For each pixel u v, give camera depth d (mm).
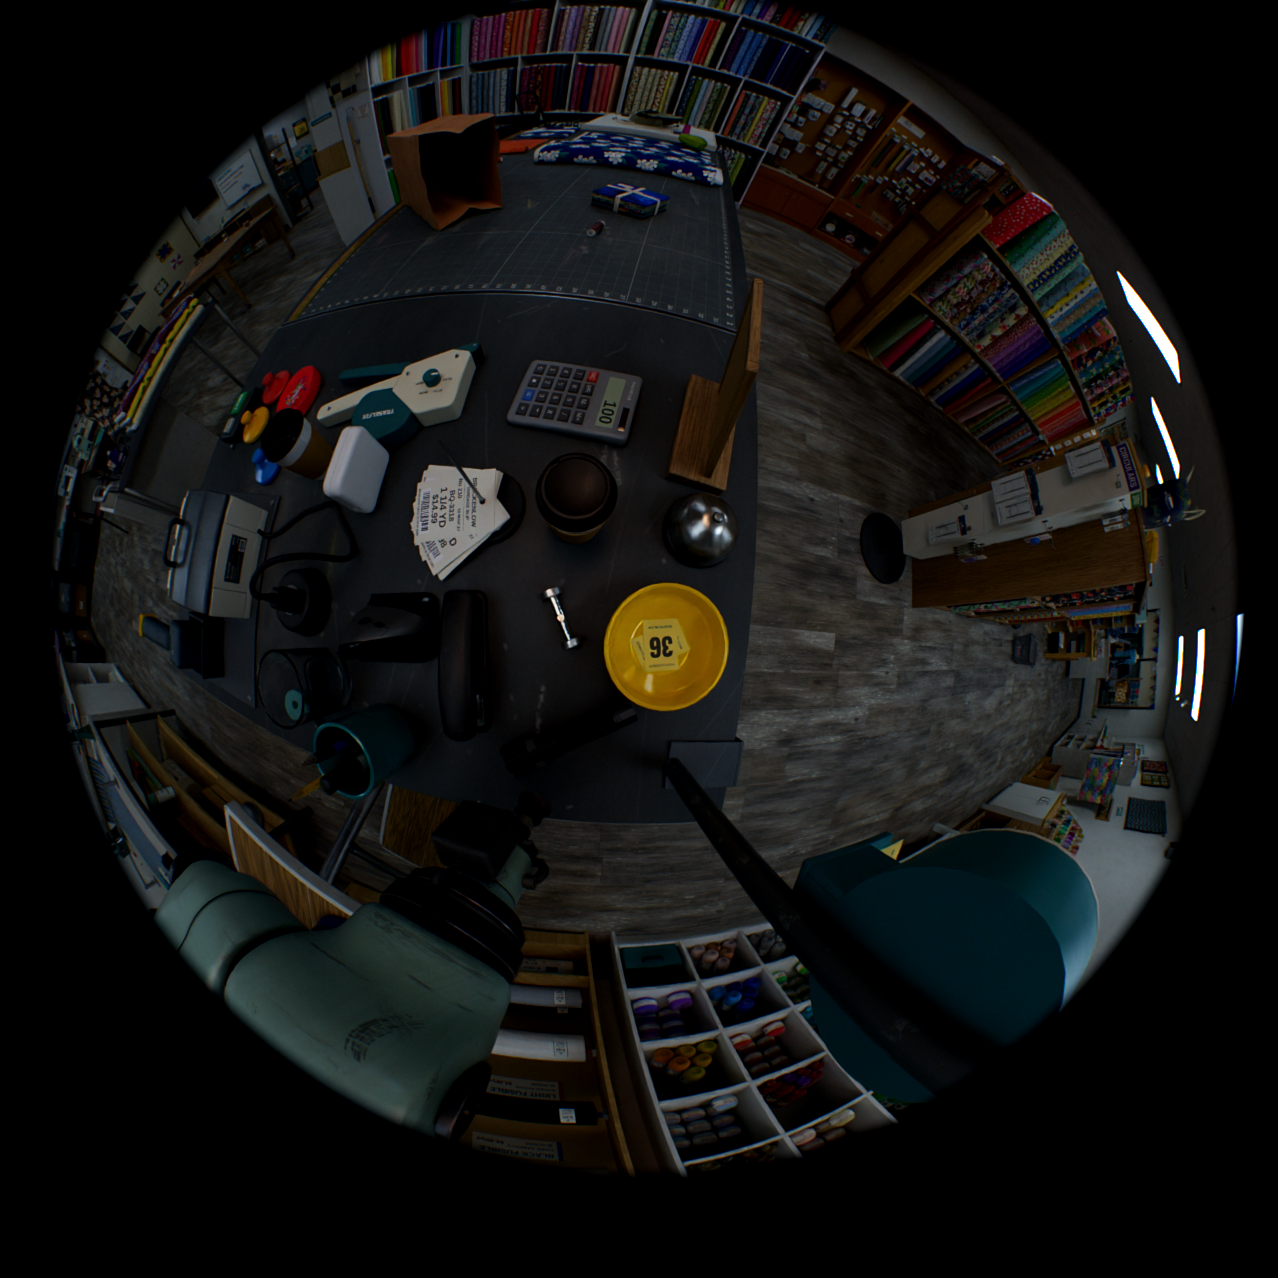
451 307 357
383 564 311
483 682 314
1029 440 1671
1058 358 785
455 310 358
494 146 235
